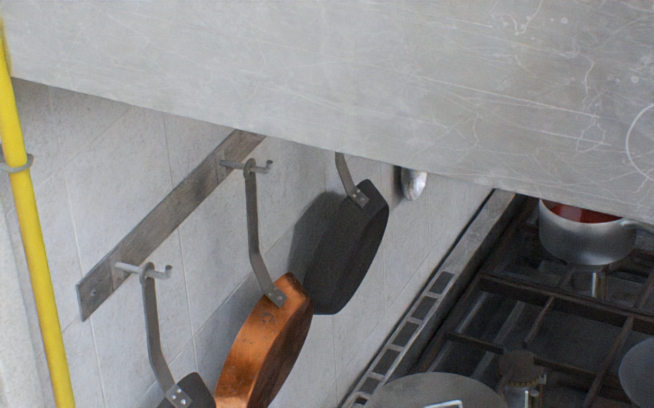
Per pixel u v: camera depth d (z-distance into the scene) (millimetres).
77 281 1702
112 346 1807
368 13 1180
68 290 1689
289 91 1263
